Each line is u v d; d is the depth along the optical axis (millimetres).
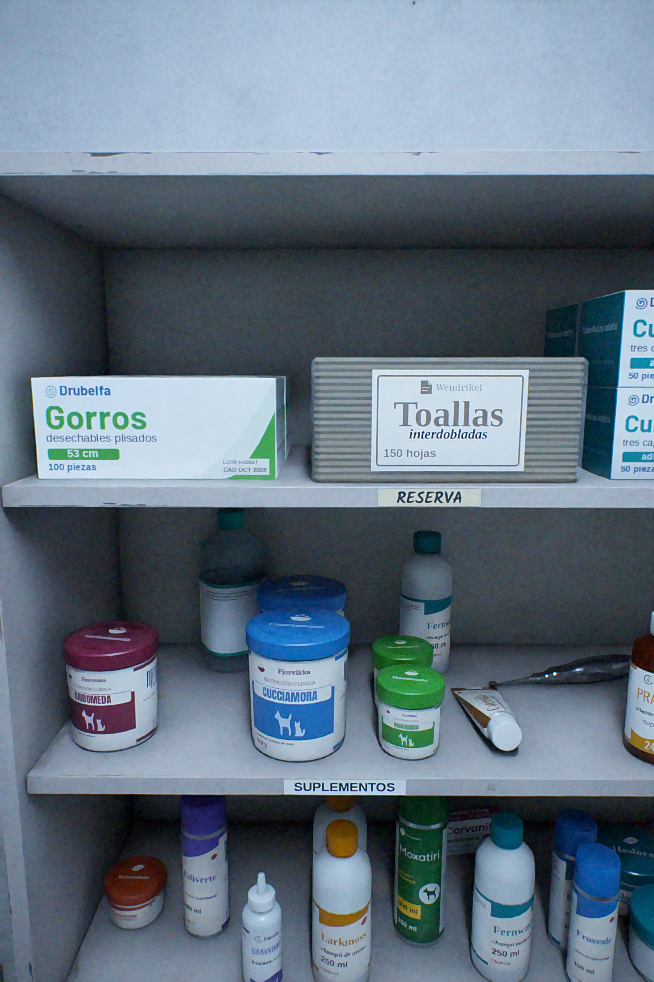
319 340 870
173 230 735
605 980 706
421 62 819
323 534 915
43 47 819
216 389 606
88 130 835
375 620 937
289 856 919
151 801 989
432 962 755
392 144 836
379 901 842
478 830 920
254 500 586
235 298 861
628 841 850
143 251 851
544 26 811
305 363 875
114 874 819
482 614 934
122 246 832
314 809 989
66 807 736
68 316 739
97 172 525
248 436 614
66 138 837
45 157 523
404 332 867
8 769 616
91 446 617
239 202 610
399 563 922
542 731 713
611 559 919
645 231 739
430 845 751
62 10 811
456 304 861
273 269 854
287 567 924
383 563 922
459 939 786
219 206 625
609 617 934
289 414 829
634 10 807
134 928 797
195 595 932
